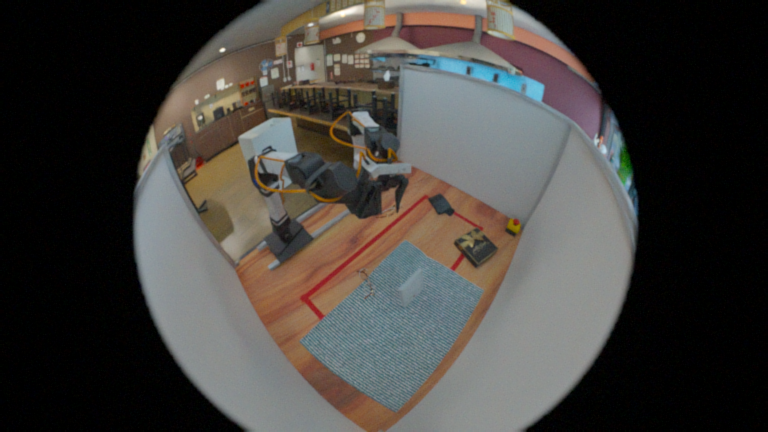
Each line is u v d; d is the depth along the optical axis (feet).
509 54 6.383
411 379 1.649
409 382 1.623
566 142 1.813
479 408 0.565
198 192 8.287
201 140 9.643
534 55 5.248
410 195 3.722
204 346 0.539
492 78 8.255
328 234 3.054
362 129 2.318
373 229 3.141
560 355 0.371
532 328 0.786
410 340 1.983
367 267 2.675
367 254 2.821
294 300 2.277
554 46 3.398
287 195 7.771
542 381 0.348
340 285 2.475
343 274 2.589
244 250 5.767
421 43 9.346
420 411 1.160
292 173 1.415
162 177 0.865
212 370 0.437
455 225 3.223
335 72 15.725
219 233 6.215
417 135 3.858
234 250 5.727
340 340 1.960
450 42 8.167
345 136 10.626
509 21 1.727
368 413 1.347
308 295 2.344
